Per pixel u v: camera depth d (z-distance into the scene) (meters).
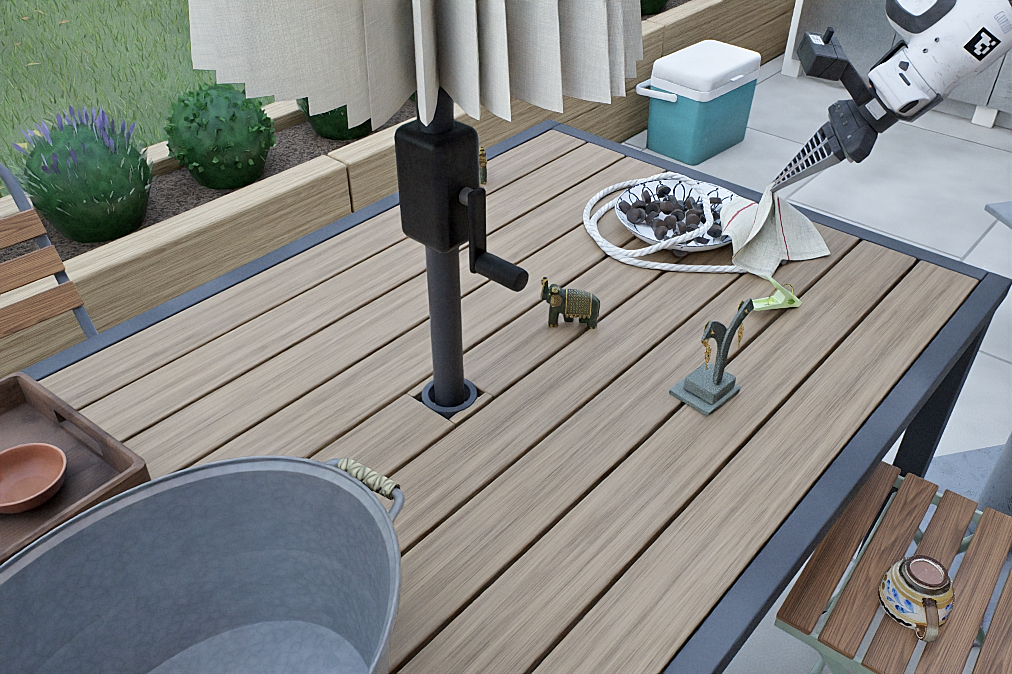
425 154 0.858
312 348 1.170
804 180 3.160
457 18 0.669
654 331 1.203
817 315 1.234
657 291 1.281
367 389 1.103
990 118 3.501
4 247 1.362
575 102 3.066
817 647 1.163
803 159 1.290
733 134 3.342
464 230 0.924
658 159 1.629
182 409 1.081
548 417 1.062
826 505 0.951
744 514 0.941
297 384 1.111
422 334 1.195
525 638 0.819
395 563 0.654
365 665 0.792
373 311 1.238
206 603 0.795
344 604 0.793
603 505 0.950
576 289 1.186
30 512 0.931
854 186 3.123
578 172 1.586
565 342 1.184
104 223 2.077
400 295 1.270
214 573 0.784
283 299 1.262
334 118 2.516
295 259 1.348
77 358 1.151
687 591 0.862
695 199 1.468
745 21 3.786
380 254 1.360
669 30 3.345
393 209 1.475
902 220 2.929
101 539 0.708
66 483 0.964
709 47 3.287
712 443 1.028
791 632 1.180
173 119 2.265
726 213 1.355
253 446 1.021
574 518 0.936
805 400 1.089
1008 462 1.714
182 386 1.107
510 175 1.577
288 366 1.139
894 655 1.125
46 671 0.702
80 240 2.112
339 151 2.429
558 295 1.177
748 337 1.192
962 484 1.961
